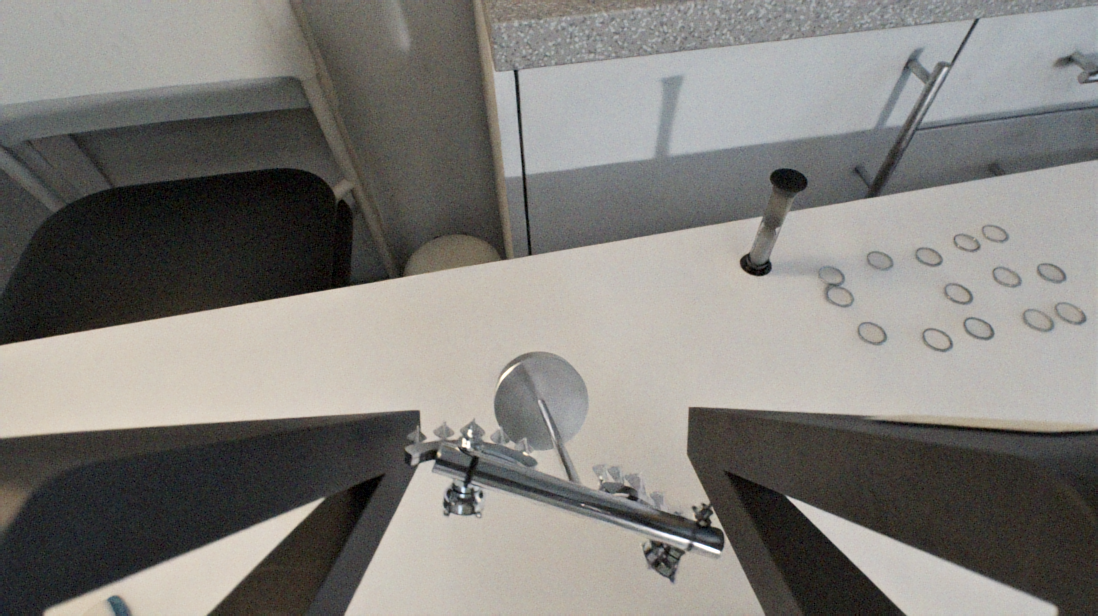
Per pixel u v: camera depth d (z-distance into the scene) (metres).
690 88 0.544
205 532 0.054
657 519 0.084
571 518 0.354
